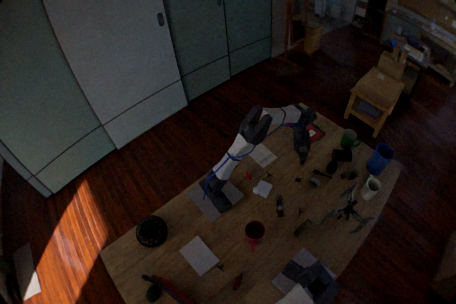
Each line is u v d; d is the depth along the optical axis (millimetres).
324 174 1019
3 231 1580
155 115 2380
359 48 3568
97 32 1418
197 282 765
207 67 2531
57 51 1272
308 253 787
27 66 1126
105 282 1368
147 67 1967
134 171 2080
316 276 374
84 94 1648
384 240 1397
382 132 2139
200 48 2294
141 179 2013
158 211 984
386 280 1179
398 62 2007
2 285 1048
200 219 947
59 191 1943
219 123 2410
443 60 3031
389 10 3227
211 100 2687
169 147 2246
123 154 2240
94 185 1999
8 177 2161
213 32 2270
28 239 1561
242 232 894
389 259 1283
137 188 1949
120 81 1848
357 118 2308
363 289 1186
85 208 1825
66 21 1165
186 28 2019
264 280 749
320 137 1190
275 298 696
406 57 1776
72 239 1607
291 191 998
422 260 1180
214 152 2154
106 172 2097
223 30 2342
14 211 1783
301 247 823
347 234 826
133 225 1707
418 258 1205
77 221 1732
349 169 1038
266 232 884
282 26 3039
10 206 1829
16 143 1332
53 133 1613
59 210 1810
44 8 960
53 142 1654
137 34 1687
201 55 2364
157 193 1902
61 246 1551
